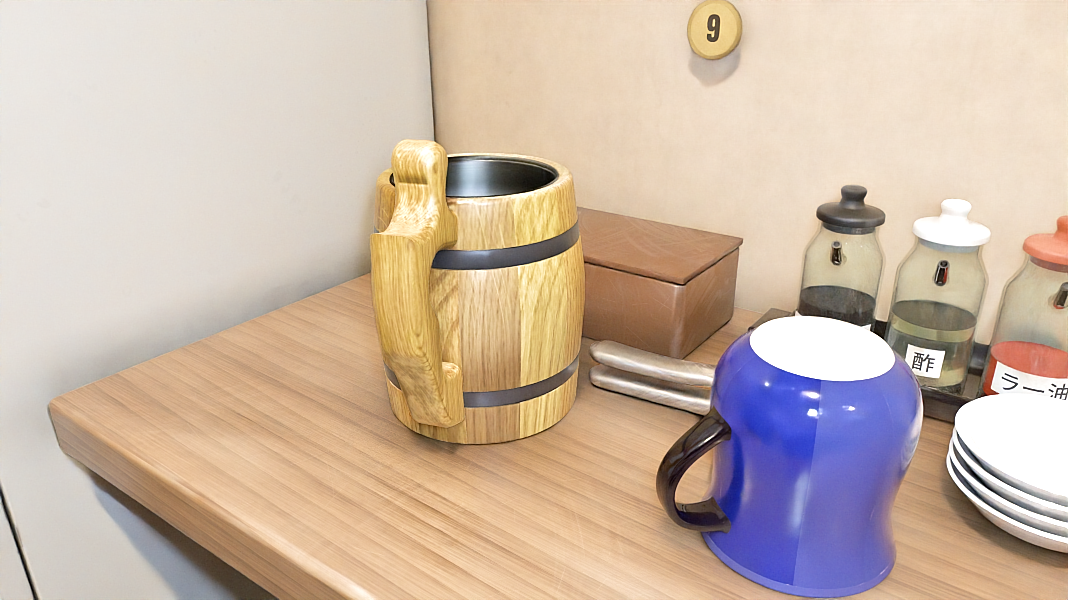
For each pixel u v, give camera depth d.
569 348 0.445
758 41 0.555
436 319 0.379
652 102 0.618
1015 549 0.358
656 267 0.517
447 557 0.356
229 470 0.419
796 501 0.318
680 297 0.507
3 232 0.471
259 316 0.606
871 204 0.545
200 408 0.479
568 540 0.366
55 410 0.486
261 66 0.586
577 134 0.670
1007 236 0.501
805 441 0.305
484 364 0.415
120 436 0.451
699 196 0.620
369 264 0.721
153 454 0.433
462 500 0.394
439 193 0.367
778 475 0.316
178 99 0.540
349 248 0.697
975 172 0.500
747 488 0.331
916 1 0.489
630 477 0.411
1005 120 0.482
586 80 0.647
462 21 0.704
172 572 0.623
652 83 0.613
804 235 0.580
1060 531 0.337
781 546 0.331
